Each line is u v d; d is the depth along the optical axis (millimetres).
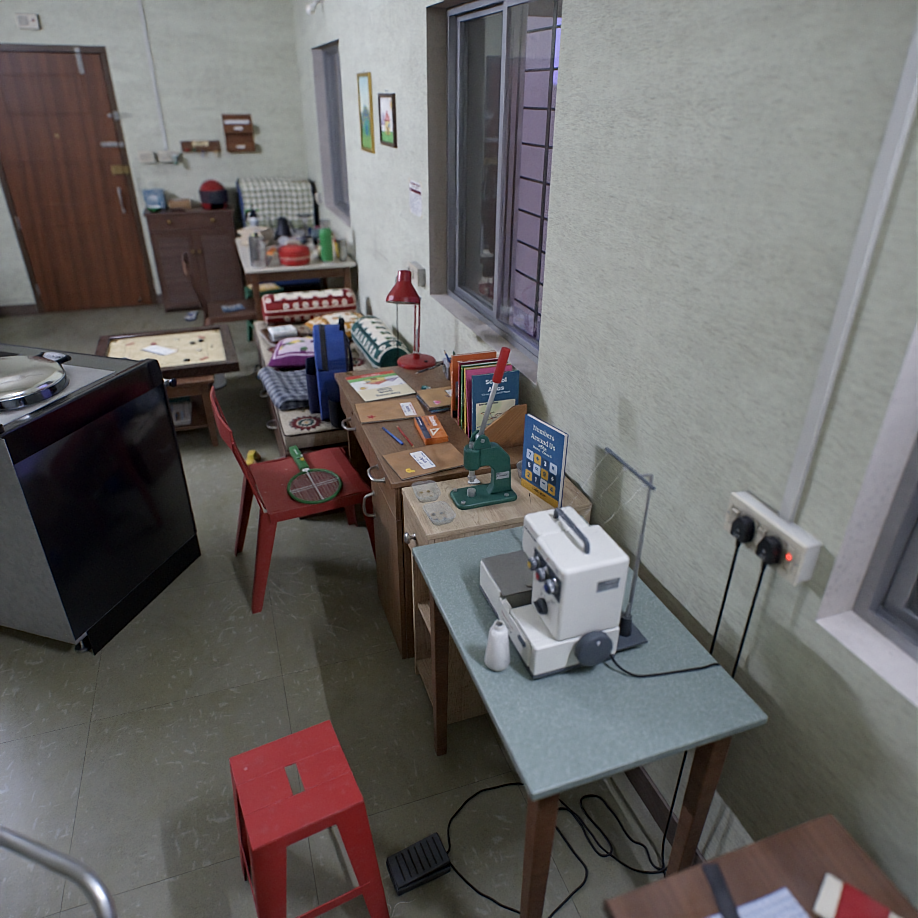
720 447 1410
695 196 1365
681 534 1587
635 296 1617
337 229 5314
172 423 2656
